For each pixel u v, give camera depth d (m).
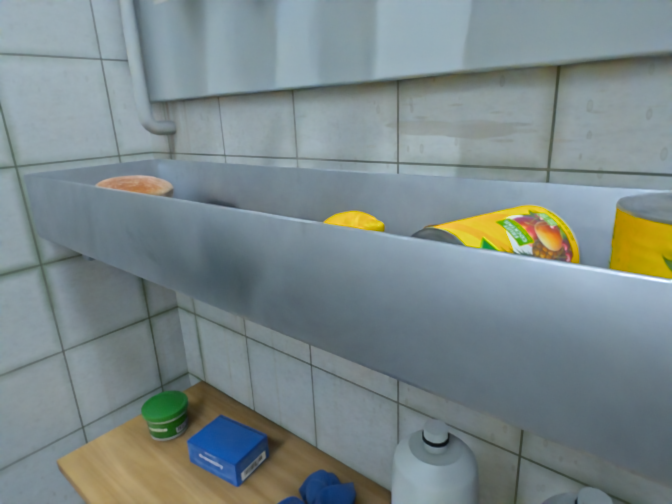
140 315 0.823
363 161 0.500
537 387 0.204
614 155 0.346
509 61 0.356
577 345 0.187
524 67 0.353
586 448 0.197
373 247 0.245
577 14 0.319
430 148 0.444
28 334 0.686
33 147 0.651
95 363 0.773
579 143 0.359
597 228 0.347
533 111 0.375
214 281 0.359
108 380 0.796
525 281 0.195
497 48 0.360
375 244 0.243
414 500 0.320
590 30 0.317
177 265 0.392
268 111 0.577
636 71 0.324
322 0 0.455
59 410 0.739
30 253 0.670
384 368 0.263
